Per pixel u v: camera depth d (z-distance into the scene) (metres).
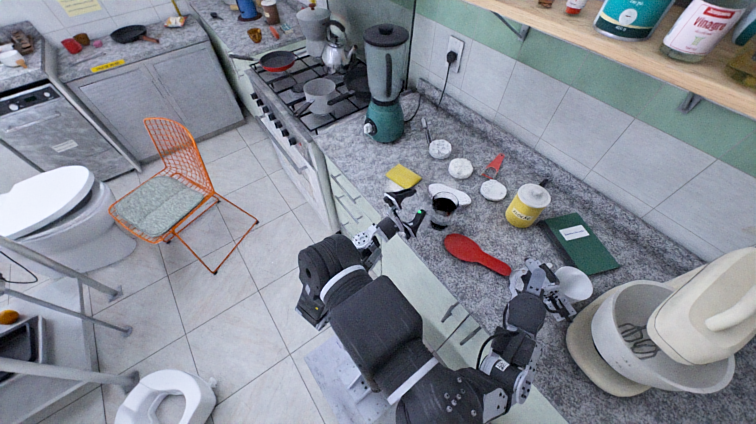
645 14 0.466
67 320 1.375
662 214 0.816
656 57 0.467
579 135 0.901
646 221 0.861
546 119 0.964
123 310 1.693
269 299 1.717
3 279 1.046
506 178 1.068
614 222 0.924
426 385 0.390
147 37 1.990
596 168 0.907
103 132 2.032
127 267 1.860
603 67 0.762
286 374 1.482
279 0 2.198
